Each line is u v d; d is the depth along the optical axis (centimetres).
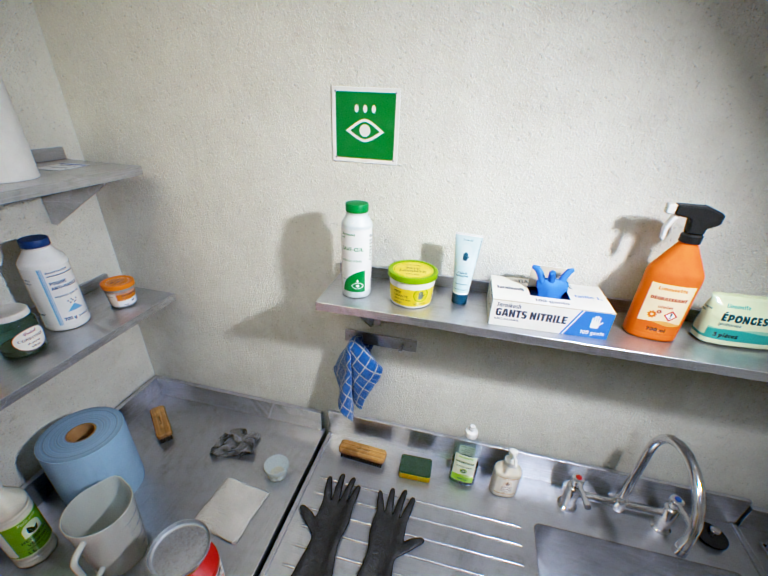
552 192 79.4
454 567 92.6
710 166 70.8
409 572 91.6
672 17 62.6
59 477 92.5
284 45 78.5
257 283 109.4
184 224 105.8
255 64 81.6
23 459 100.2
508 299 76.5
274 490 109.1
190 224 105.3
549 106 72.4
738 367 69.5
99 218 110.6
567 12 65.5
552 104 72.2
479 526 102.1
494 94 73.7
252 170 93.3
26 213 92.2
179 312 122.5
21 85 87.3
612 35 65.5
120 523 99.3
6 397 72.6
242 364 126.9
